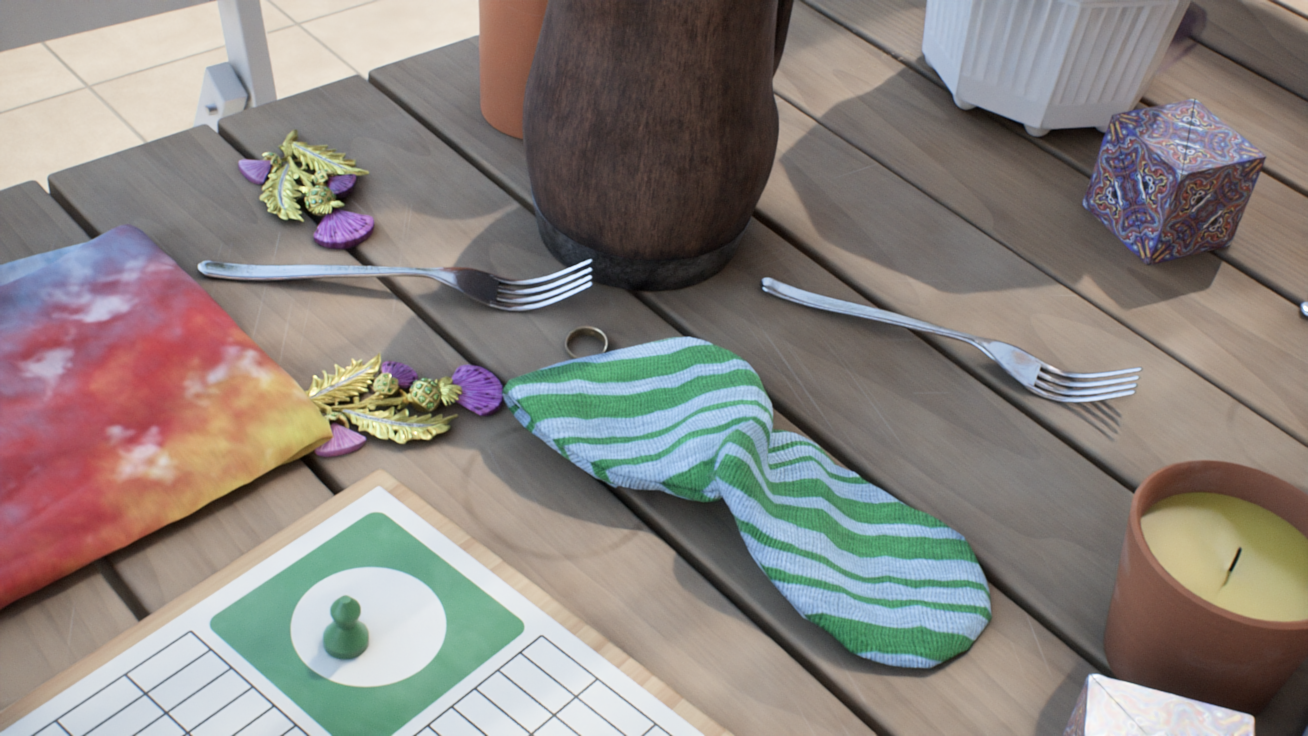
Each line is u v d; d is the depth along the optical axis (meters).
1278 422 0.832
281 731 0.615
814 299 0.861
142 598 0.672
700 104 0.782
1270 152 1.028
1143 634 0.661
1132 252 0.930
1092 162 0.997
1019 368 0.833
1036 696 0.682
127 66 2.322
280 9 2.483
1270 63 1.115
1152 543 0.668
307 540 0.687
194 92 2.291
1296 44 1.140
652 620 0.691
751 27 0.775
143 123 2.222
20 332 0.767
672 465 0.728
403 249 0.862
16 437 0.716
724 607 0.700
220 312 0.783
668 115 0.781
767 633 0.702
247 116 0.939
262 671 0.635
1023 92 0.989
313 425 0.737
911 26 1.101
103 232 0.847
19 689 0.631
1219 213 0.921
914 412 0.807
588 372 0.763
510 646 0.656
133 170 0.889
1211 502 0.690
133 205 0.865
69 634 0.653
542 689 0.642
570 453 0.732
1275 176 1.012
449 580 0.679
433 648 0.652
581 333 0.823
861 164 0.968
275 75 2.345
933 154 0.985
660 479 0.728
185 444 0.725
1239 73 1.100
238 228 0.860
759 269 0.881
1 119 2.194
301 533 0.690
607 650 0.661
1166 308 0.894
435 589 0.674
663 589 0.704
